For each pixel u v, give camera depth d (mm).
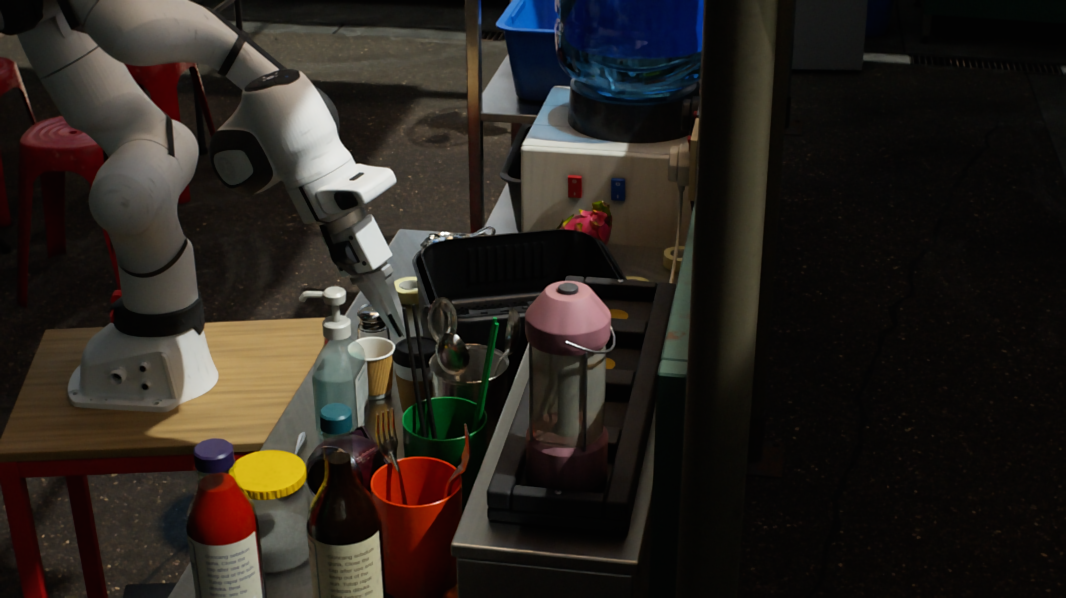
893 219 4650
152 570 3049
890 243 4490
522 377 1635
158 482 3338
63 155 3947
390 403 1979
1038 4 6138
